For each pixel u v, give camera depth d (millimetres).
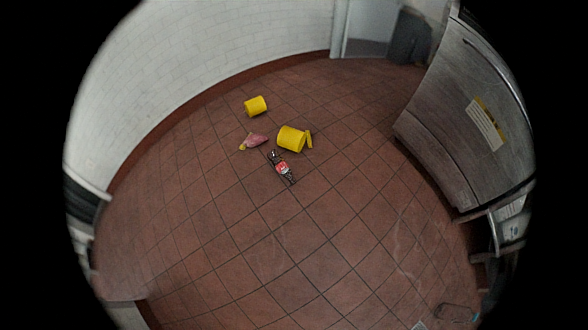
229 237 488
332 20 770
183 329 247
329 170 606
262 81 929
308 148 654
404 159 633
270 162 625
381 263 437
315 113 756
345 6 614
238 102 822
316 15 680
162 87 513
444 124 339
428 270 389
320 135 687
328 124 720
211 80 743
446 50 156
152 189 565
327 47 1043
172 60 435
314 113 756
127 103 358
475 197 293
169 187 573
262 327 331
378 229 496
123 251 359
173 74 511
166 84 522
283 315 361
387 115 773
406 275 399
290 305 382
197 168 618
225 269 433
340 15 702
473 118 206
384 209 529
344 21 776
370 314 343
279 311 369
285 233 500
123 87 265
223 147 666
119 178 553
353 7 605
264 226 510
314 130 701
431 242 445
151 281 338
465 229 435
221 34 512
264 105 707
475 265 299
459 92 213
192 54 502
